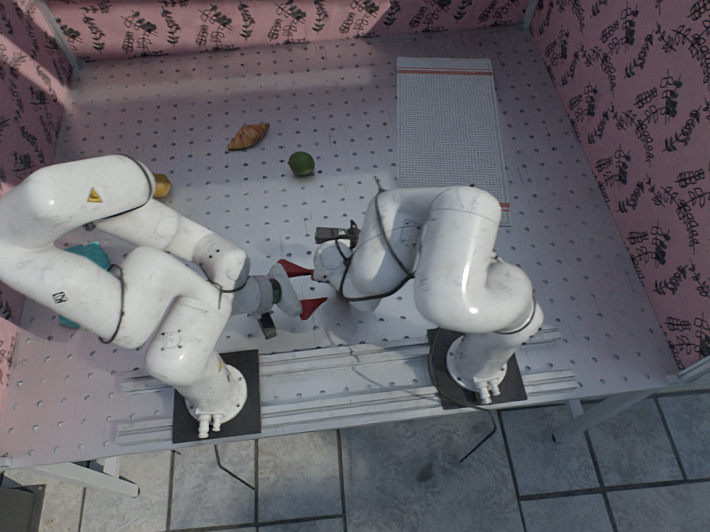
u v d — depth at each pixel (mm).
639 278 1275
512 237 1338
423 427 1815
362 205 1391
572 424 1628
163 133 1523
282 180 1435
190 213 1383
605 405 1414
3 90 1267
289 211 1384
